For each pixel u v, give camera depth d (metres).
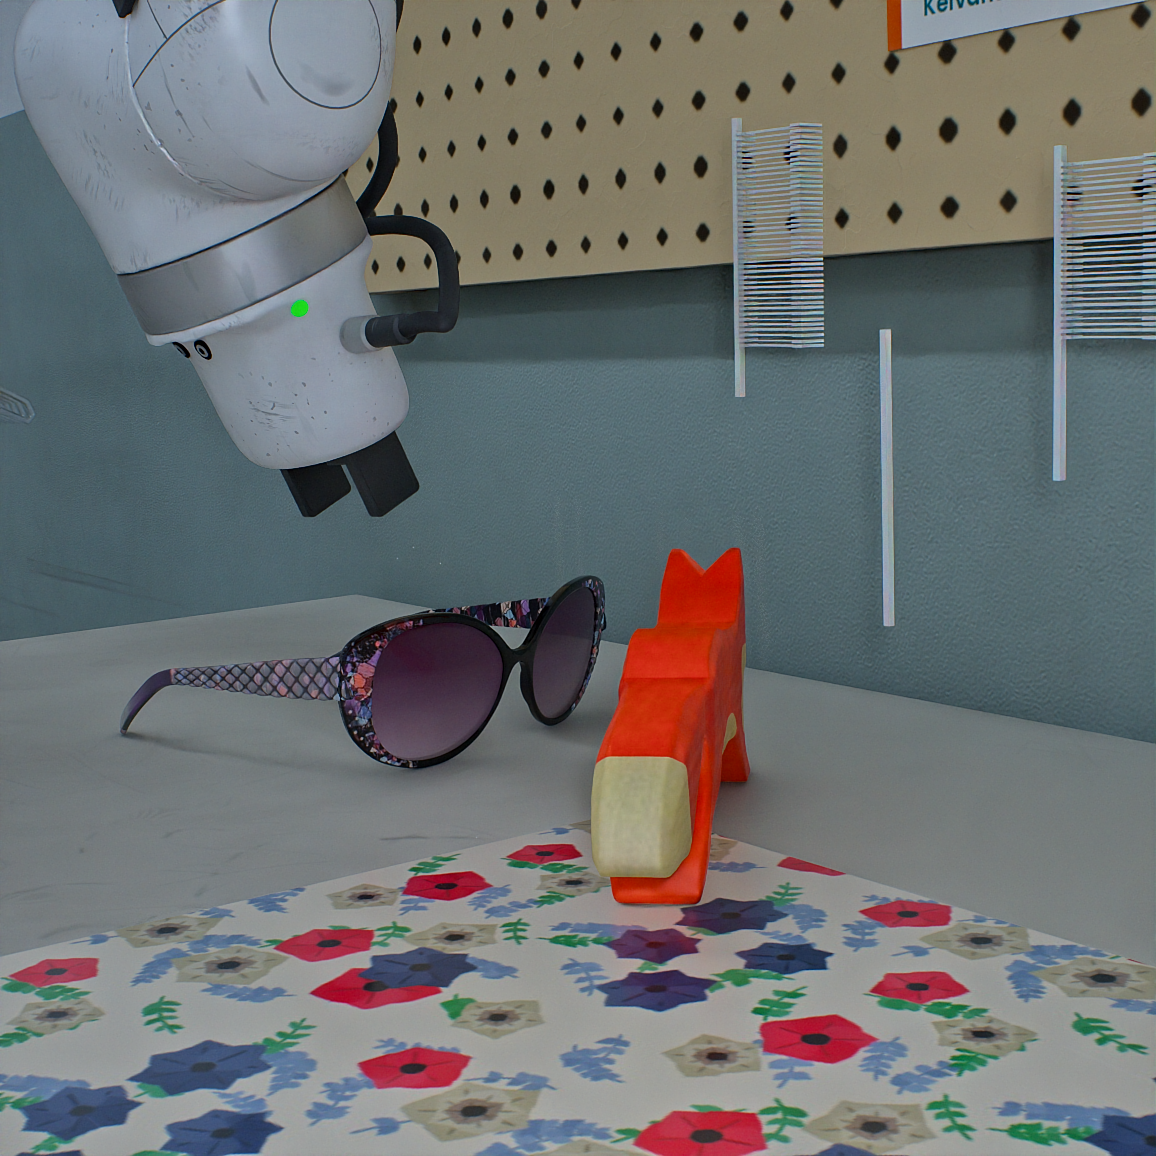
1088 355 0.594
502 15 0.800
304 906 0.439
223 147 0.491
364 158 0.909
